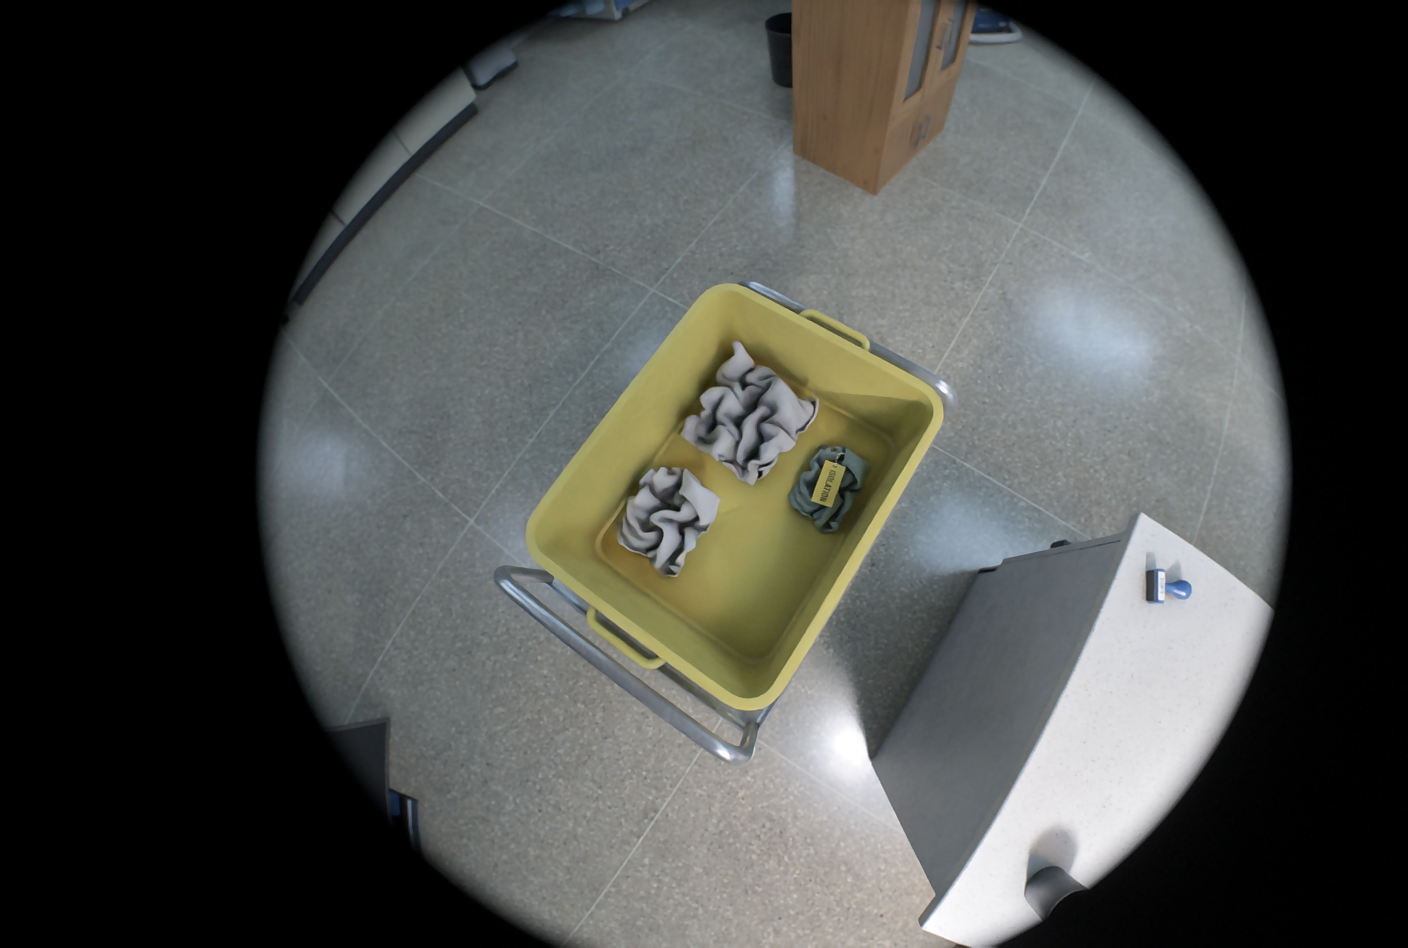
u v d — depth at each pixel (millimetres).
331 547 1532
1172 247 1748
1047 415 1558
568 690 1378
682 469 725
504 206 1934
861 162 1745
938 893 605
